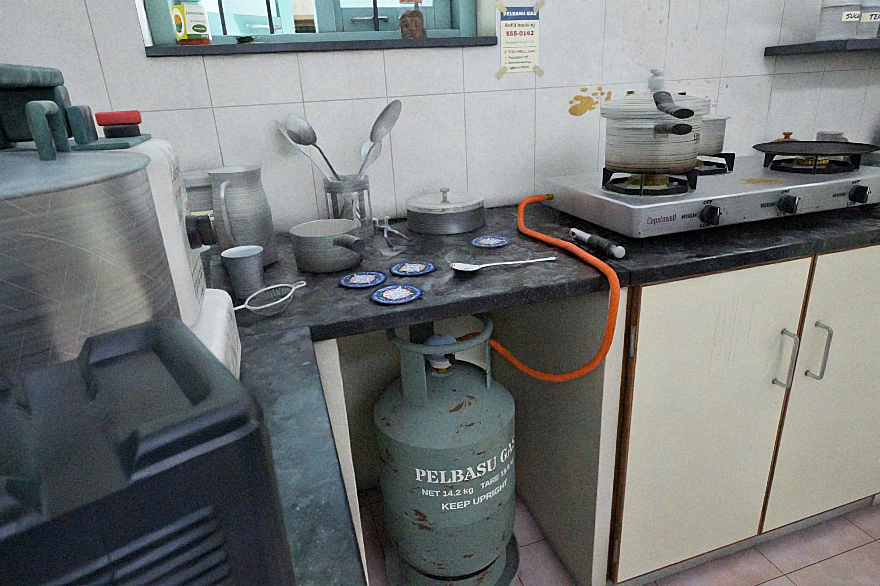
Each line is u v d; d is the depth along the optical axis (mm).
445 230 1257
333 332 829
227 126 1244
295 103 1272
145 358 231
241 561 192
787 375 1159
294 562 405
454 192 1376
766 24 1591
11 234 281
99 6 1102
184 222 575
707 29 1538
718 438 1202
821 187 1181
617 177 1359
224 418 178
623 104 1104
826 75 1717
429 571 1203
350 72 1287
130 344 240
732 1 1533
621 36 1466
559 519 1374
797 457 1315
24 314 292
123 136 565
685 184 1214
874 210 1270
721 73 1598
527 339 1392
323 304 889
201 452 173
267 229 1090
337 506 457
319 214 1371
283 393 633
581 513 1251
